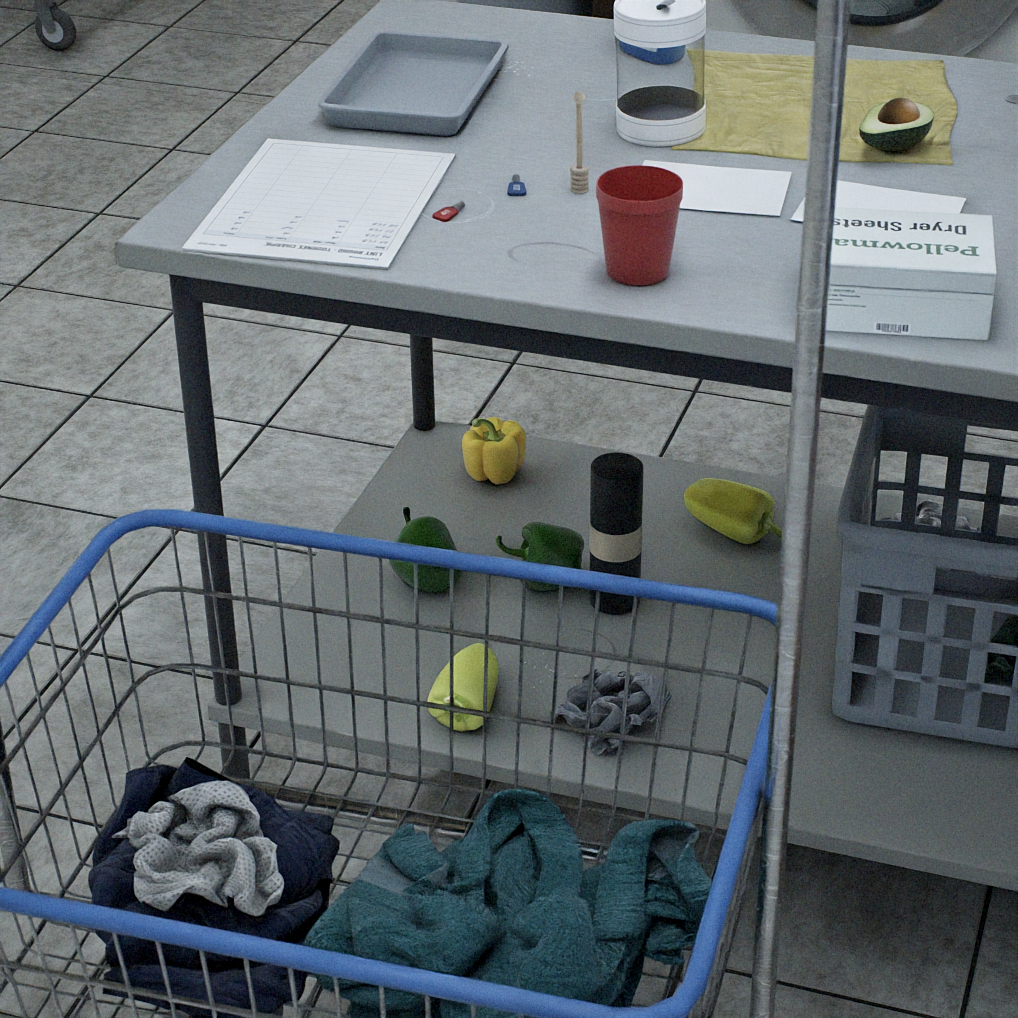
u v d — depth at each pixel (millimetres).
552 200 2282
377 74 2572
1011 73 2563
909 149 2379
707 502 2811
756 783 1800
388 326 2207
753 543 2834
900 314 2014
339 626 2690
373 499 2933
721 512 2800
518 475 2980
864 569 2389
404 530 2730
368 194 2291
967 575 2719
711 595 2026
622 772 2450
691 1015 1635
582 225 2231
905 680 2576
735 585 2754
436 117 2402
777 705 1725
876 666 2458
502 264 2159
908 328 2020
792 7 4179
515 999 1599
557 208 2266
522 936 1876
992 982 2505
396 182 2315
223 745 2274
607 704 2503
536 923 1870
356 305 2207
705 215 2248
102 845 2072
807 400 1570
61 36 4971
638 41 2333
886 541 2352
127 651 2193
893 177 2321
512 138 2420
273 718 2540
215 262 2186
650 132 2385
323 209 2261
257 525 2133
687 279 2127
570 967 1847
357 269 2153
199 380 2322
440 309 2128
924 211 2245
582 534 2856
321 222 2235
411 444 3052
